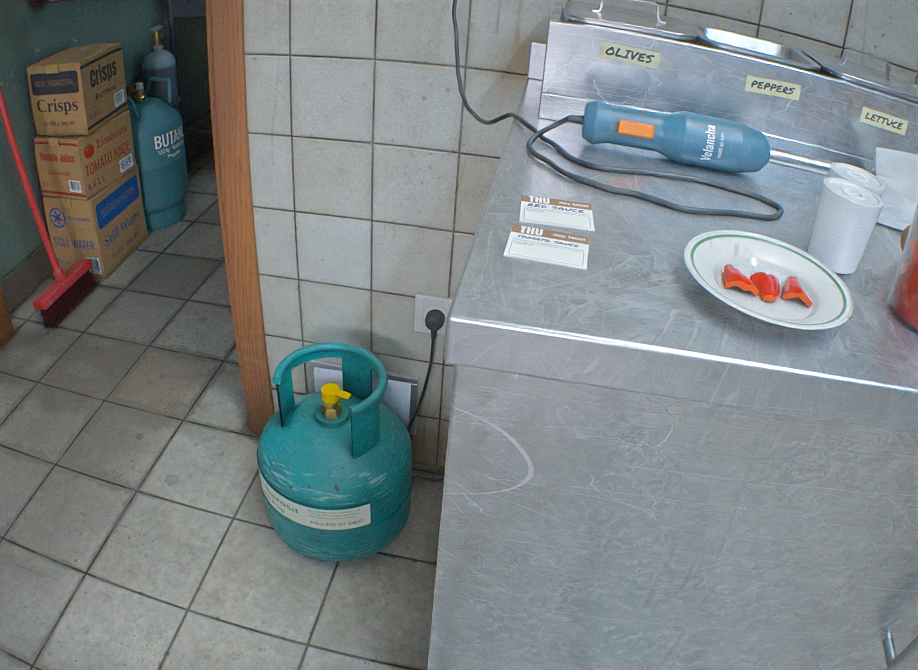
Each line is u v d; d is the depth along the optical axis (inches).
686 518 22.83
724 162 28.46
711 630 26.68
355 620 47.80
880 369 17.53
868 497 20.86
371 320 53.60
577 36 30.46
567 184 26.35
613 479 22.31
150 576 48.76
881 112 28.81
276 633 46.14
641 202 25.53
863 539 22.09
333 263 51.25
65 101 70.45
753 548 23.21
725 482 21.55
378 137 44.89
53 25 72.59
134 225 88.64
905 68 34.44
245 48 42.62
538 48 38.75
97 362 69.82
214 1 40.45
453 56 40.83
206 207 102.05
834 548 22.59
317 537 48.46
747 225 24.78
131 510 53.98
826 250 21.76
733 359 17.56
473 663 31.29
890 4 32.45
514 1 38.12
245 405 66.37
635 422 20.77
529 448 22.17
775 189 28.44
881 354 18.17
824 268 20.84
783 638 26.45
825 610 24.89
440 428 58.75
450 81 41.81
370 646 46.04
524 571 26.04
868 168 30.65
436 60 41.17
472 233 47.74
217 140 46.82
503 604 27.67
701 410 20.05
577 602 26.75
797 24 34.98
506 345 18.56
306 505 46.37
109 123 77.47
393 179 46.47
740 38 34.42
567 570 25.57
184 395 66.78
